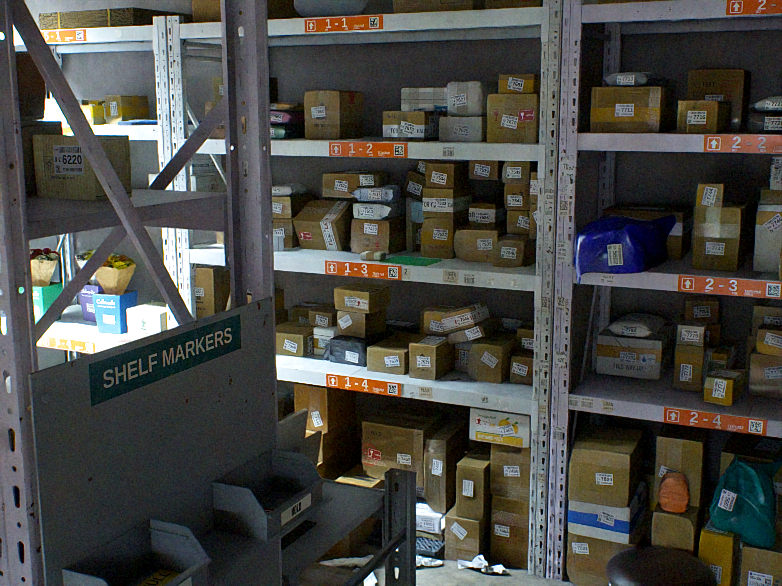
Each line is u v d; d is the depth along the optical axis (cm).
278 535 131.8
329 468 397.0
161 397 121.6
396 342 387.2
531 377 359.0
